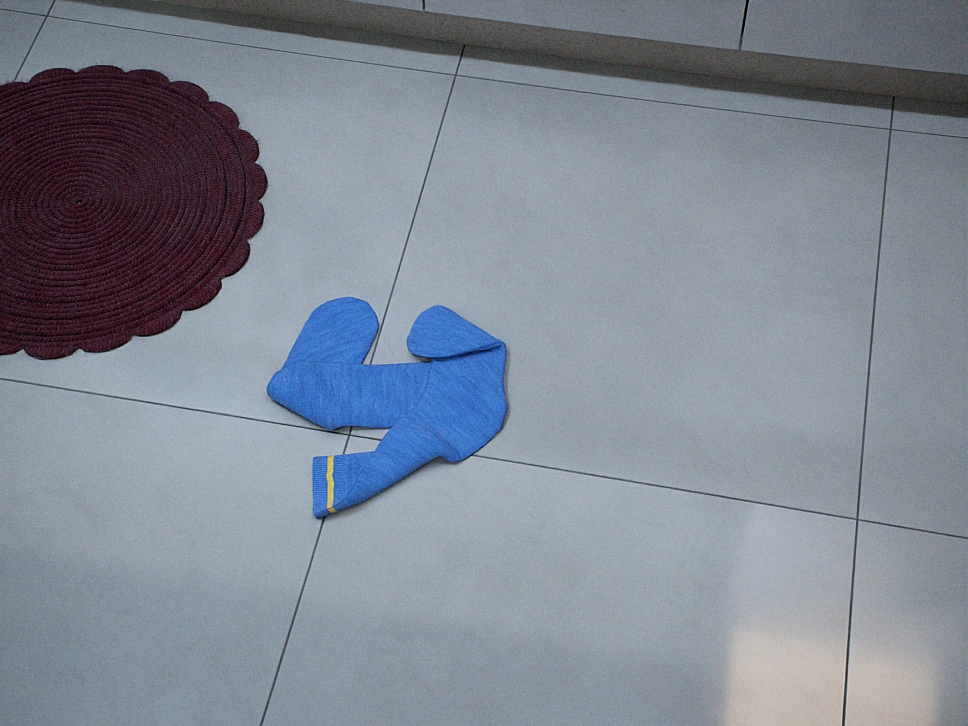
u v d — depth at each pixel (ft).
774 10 6.119
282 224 6.312
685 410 5.754
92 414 5.814
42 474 5.673
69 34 6.949
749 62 6.604
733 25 6.227
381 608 5.330
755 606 5.300
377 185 6.418
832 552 5.408
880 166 6.398
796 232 6.217
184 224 6.302
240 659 5.241
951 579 5.342
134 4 7.049
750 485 5.566
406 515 5.533
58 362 5.952
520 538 5.468
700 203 6.317
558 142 6.527
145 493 5.615
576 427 5.724
